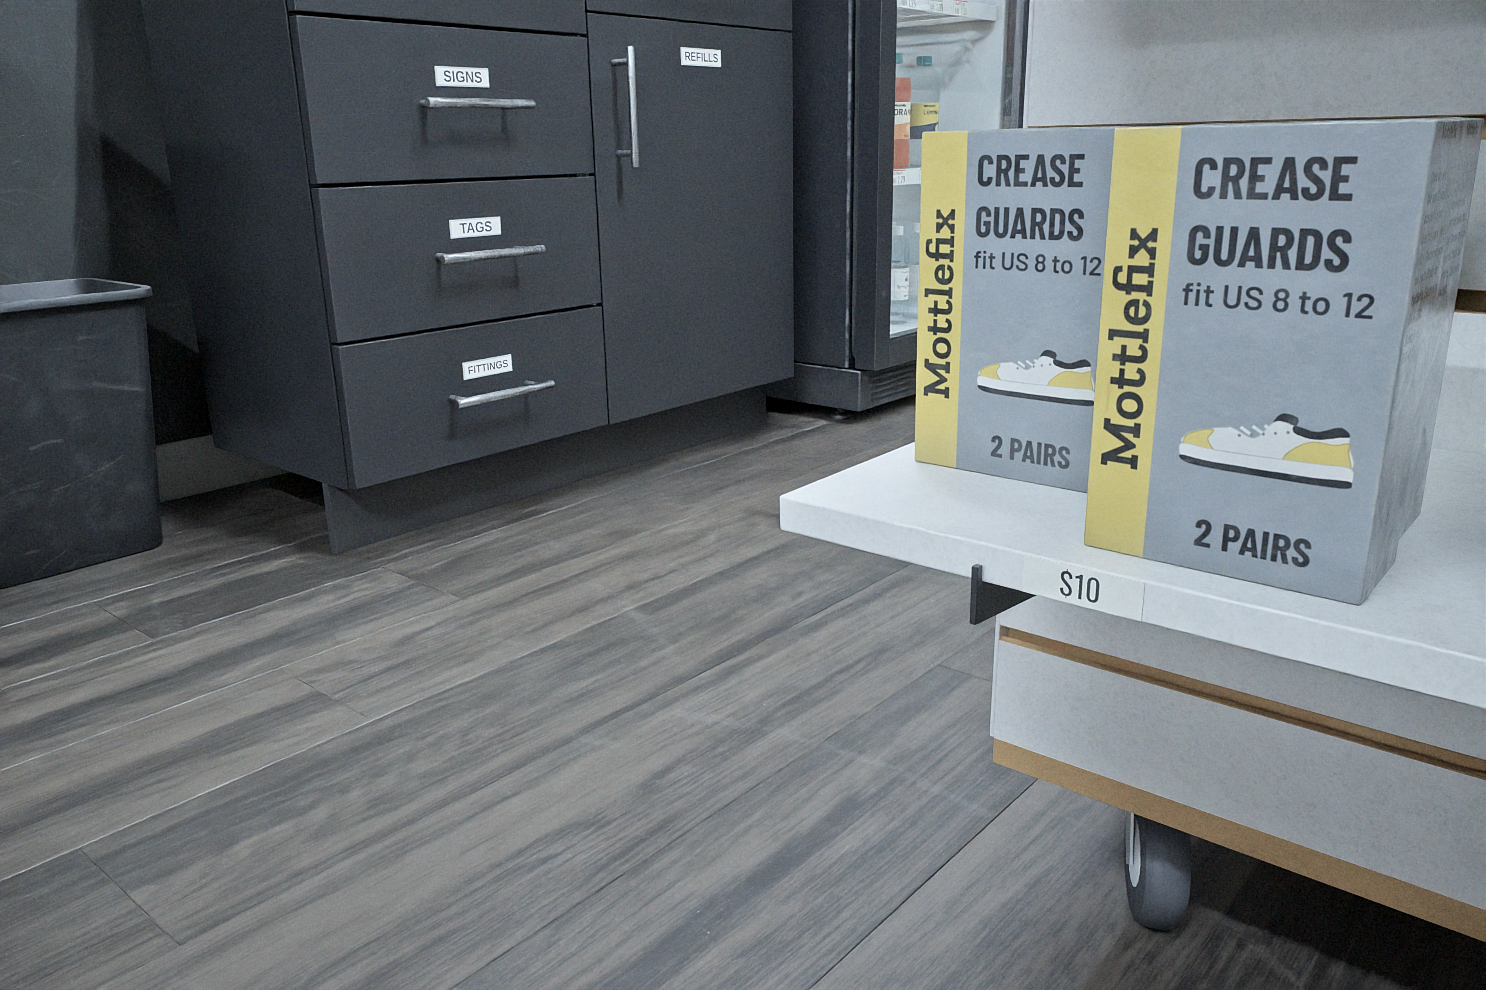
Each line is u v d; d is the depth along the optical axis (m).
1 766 1.012
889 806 0.926
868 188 2.022
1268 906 0.797
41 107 1.561
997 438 0.500
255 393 1.576
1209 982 0.726
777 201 1.997
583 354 1.714
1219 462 0.379
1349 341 0.344
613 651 1.220
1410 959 0.743
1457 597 0.367
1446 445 0.532
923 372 0.517
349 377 1.421
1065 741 0.709
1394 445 0.355
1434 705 0.563
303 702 1.120
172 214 1.719
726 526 1.615
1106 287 0.390
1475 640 0.336
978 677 1.146
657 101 1.735
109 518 1.506
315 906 0.816
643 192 1.747
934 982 0.731
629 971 0.746
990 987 0.726
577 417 1.728
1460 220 0.394
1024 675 0.717
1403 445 0.366
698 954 0.760
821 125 2.055
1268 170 0.347
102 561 1.513
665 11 1.714
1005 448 0.499
